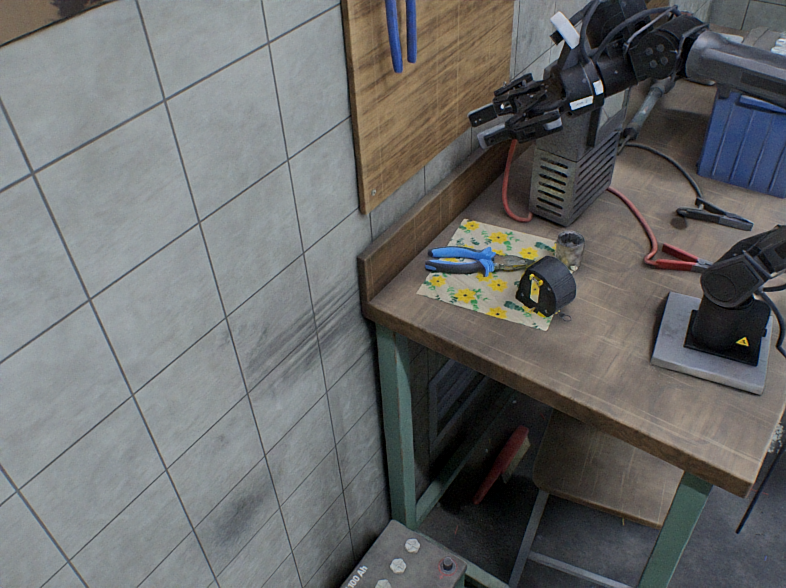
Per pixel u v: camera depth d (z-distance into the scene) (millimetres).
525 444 1998
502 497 1903
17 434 723
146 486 920
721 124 1314
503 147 1387
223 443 1024
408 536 1444
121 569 941
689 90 1640
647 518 1352
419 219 1214
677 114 1566
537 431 2050
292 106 878
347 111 972
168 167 755
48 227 665
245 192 866
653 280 1190
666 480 1409
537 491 1912
